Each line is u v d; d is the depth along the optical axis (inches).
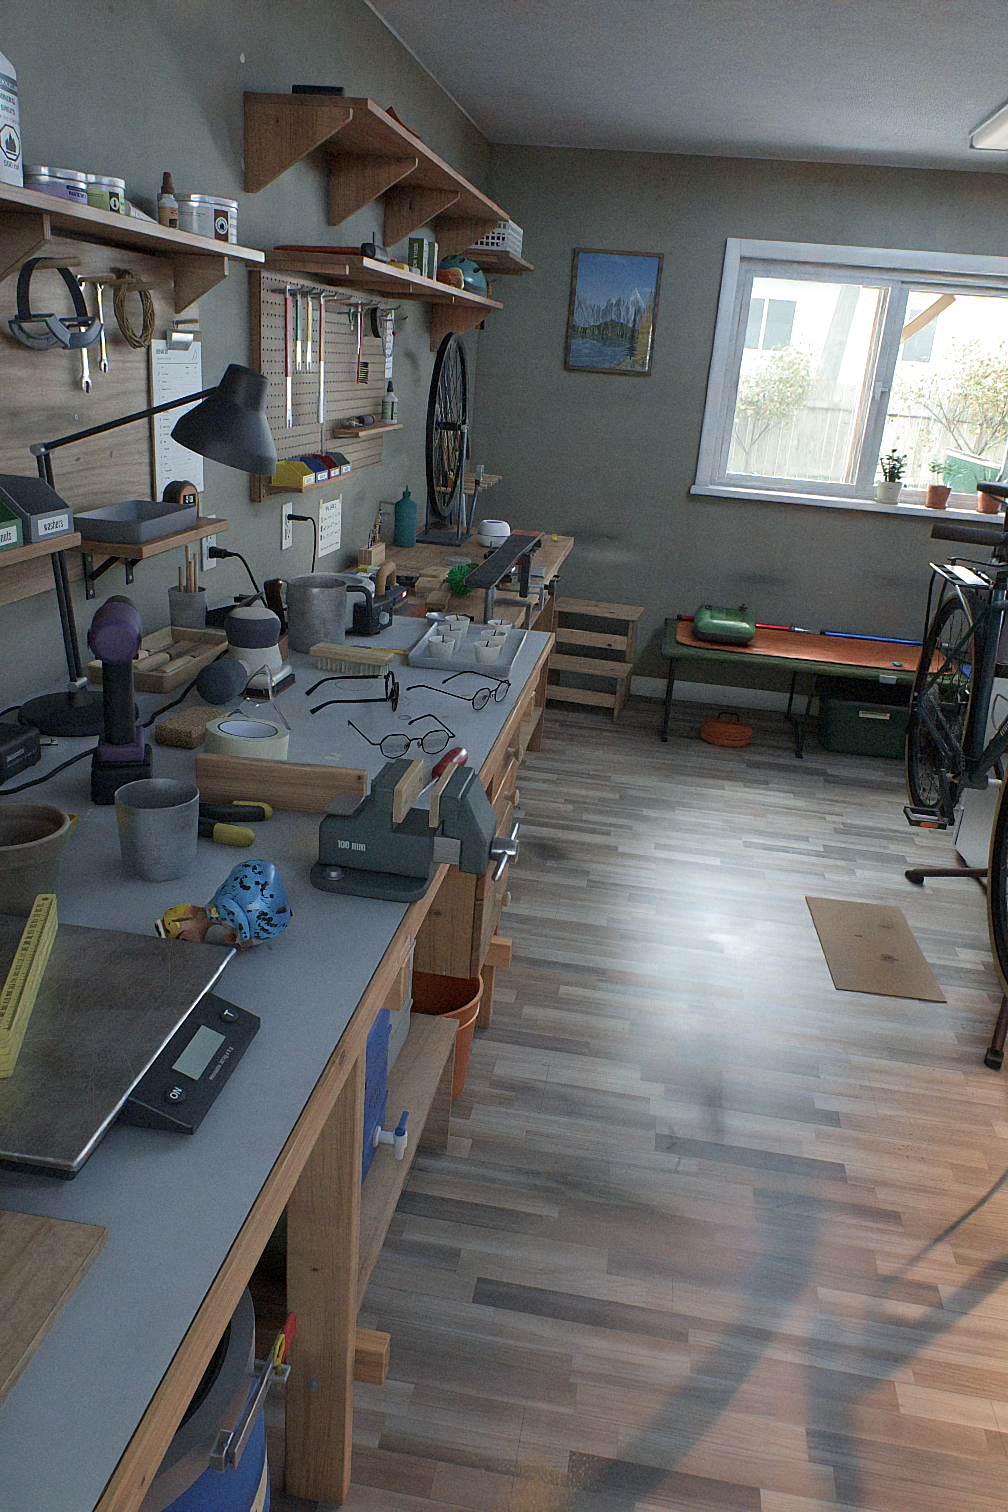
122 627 51.38
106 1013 35.94
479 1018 106.69
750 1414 69.38
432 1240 80.96
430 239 157.58
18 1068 32.97
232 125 88.94
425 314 160.22
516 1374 70.83
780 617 209.59
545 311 197.99
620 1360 72.43
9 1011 33.38
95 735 63.84
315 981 41.27
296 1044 37.51
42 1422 23.96
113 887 46.91
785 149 176.97
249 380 58.46
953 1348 75.35
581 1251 81.06
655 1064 103.47
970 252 184.49
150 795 49.41
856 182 183.69
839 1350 74.49
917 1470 66.62
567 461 206.13
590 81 143.90
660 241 191.28
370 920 45.94
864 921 133.83
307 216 108.16
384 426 131.79
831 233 186.77
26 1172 30.39
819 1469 66.21
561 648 214.87
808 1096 100.64
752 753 190.21
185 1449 38.76
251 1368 43.07
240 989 40.38
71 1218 29.47
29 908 43.17
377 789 46.98
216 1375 41.68
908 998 118.08
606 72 138.75
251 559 104.97
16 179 55.04
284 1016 38.99
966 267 184.93
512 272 187.59
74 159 67.62
